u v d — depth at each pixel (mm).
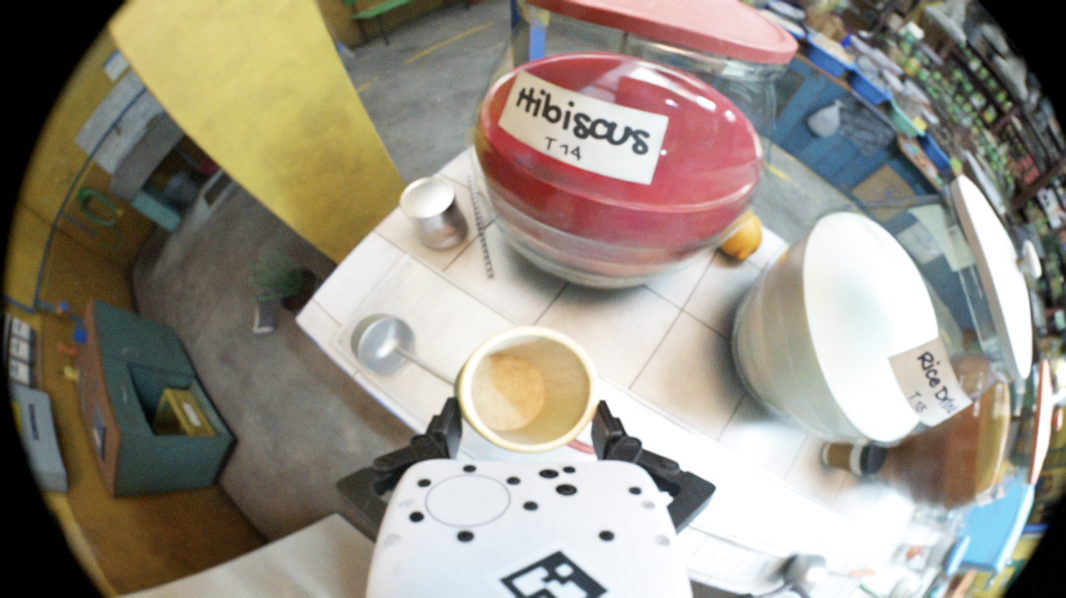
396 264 442
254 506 1020
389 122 1741
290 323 1328
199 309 1316
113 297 987
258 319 1285
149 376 785
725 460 379
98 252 884
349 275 442
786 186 1705
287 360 1273
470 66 1960
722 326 439
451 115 1756
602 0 108
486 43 2102
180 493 702
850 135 1312
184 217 1526
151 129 877
